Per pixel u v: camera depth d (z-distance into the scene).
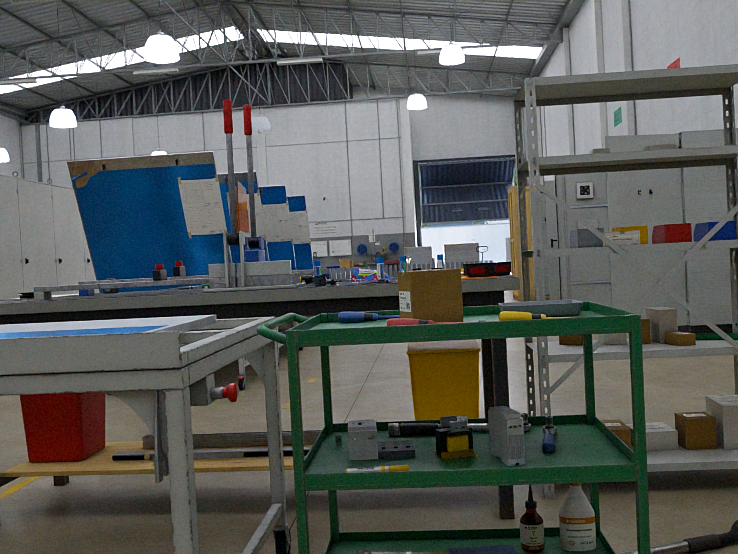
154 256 5.546
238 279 2.643
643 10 13.033
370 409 4.681
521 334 1.550
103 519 2.825
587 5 17.257
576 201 9.663
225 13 21.339
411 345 2.993
